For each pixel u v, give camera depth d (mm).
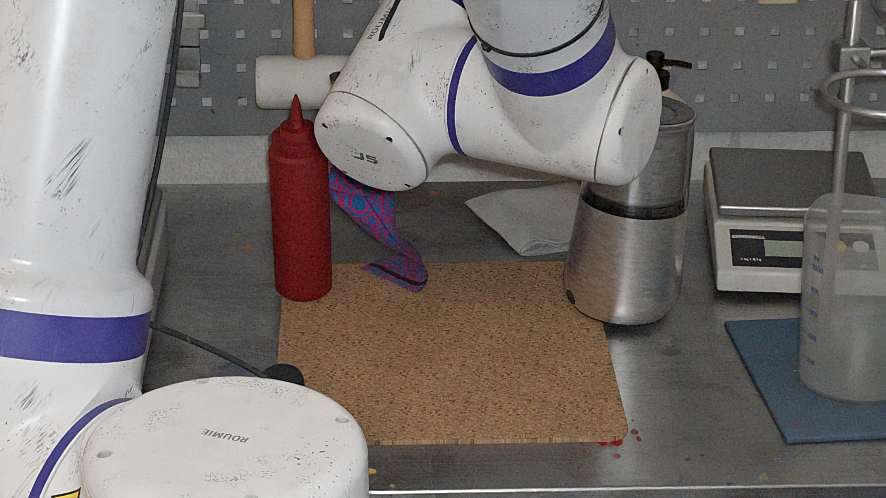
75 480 1098
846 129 1777
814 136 2209
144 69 1148
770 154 2096
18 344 1120
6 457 1121
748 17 2123
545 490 1614
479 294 1923
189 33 2057
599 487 1616
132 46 1136
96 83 1125
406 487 1613
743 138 2206
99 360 1147
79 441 1116
